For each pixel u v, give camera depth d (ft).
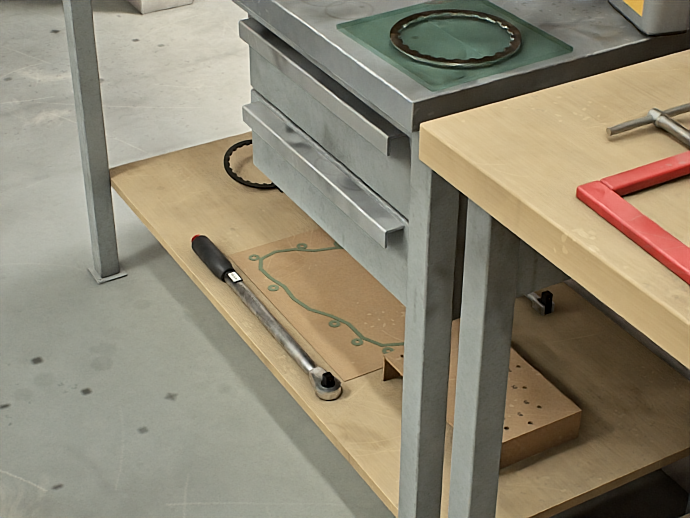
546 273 5.321
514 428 6.106
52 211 9.362
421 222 4.715
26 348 8.043
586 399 6.535
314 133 5.445
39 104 10.733
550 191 3.809
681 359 3.345
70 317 8.310
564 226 3.652
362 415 6.424
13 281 8.637
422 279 4.825
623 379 6.667
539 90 4.543
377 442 6.262
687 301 3.358
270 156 5.900
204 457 7.239
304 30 4.808
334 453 7.271
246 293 7.135
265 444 7.329
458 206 4.709
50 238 9.069
